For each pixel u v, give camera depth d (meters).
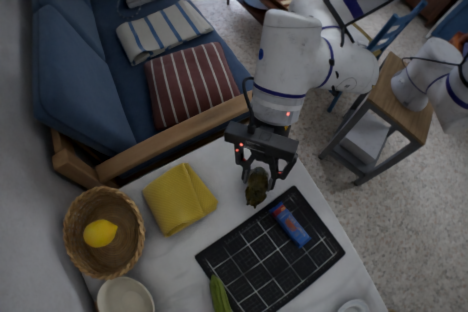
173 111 1.032
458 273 1.212
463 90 0.549
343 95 1.692
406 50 1.935
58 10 0.814
